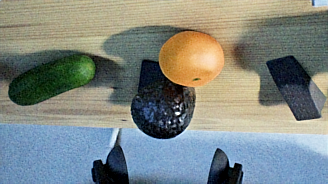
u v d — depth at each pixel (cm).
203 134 63.4
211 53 31.7
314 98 39.8
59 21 35.5
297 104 40.7
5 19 36.5
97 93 51.0
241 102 47.1
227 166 25.8
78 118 62.6
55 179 66.7
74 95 52.9
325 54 34.3
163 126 34.9
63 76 39.1
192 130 64.4
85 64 38.4
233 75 40.7
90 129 70.5
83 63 38.3
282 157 57.5
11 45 41.4
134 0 30.9
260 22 31.2
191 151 62.3
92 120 62.6
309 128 52.2
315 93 39.9
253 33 32.8
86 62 38.6
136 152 65.1
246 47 35.1
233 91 44.4
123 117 58.9
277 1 28.5
